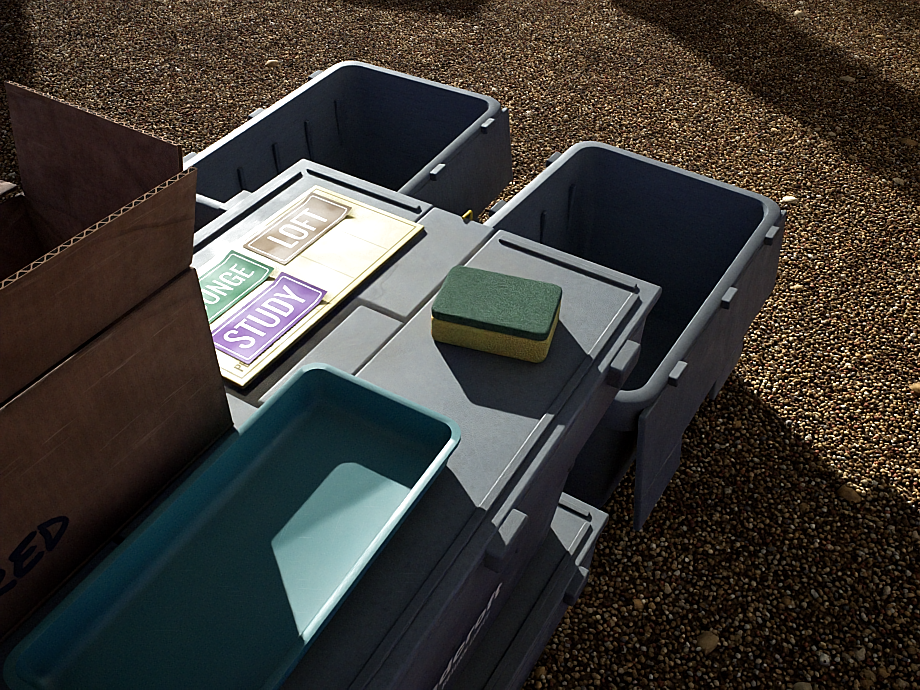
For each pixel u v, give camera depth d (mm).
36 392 440
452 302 666
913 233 1956
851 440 1497
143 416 521
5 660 445
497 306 664
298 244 764
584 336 688
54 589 508
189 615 498
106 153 506
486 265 754
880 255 1893
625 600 1258
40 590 498
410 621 498
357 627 497
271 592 510
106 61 2536
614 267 1704
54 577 504
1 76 2455
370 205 820
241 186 1636
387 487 569
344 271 738
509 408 628
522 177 2113
